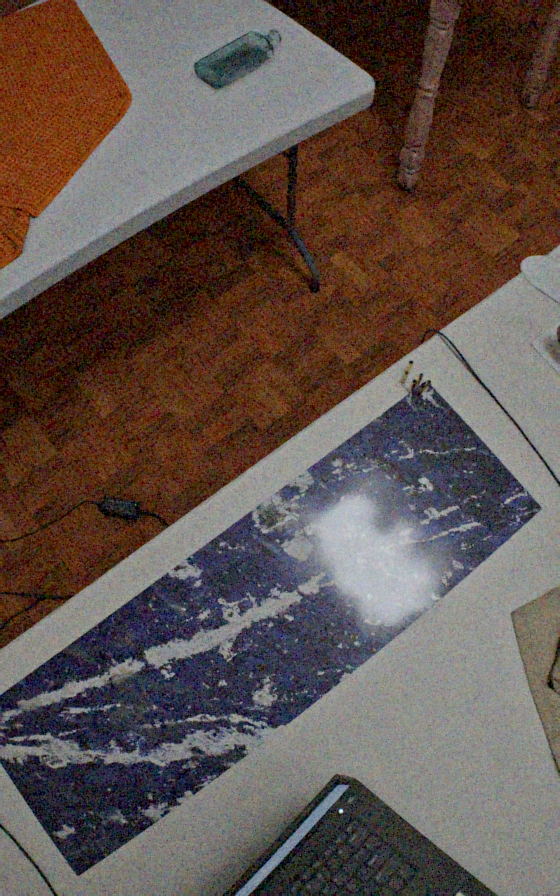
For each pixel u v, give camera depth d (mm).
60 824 715
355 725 760
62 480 1628
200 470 1638
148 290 1819
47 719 758
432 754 747
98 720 759
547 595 808
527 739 751
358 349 1755
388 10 2297
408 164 1840
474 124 2066
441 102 2102
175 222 1903
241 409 1694
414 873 685
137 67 1147
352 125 2051
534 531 841
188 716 762
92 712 762
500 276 1844
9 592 1525
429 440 883
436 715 763
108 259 1857
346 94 1117
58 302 1808
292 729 759
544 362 927
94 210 1020
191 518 847
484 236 1894
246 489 860
